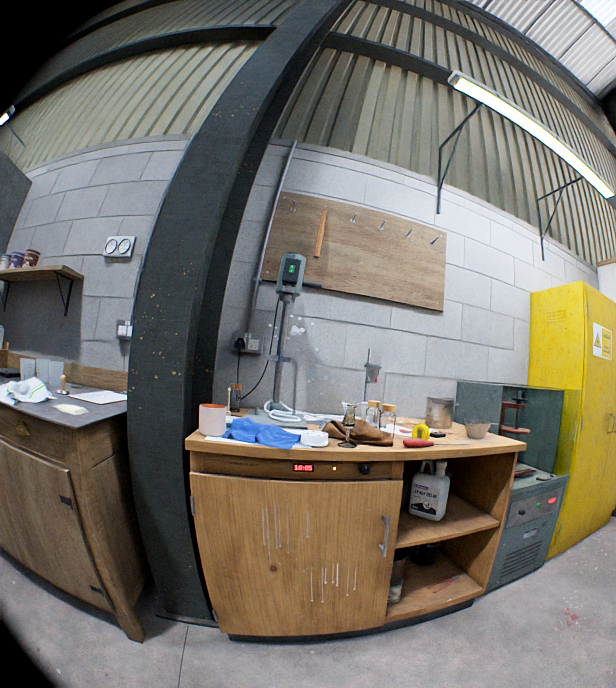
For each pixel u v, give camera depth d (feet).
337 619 2.457
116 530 1.811
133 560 1.986
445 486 3.480
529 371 5.979
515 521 3.802
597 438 4.821
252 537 2.190
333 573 2.463
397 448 2.747
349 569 2.526
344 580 2.503
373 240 4.639
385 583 2.674
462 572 3.801
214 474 2.133
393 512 2.704
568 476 4.297
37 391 1.393
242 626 2.045
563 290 5.148
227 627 1.975
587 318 4.600
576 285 4.820
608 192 4.661
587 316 4.603
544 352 5.602
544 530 4.149
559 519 4.528
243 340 3.772
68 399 1.888
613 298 6.969
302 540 2.363
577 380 4.725
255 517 2.213
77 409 1.660
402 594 3.250
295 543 2.337
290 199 4.104
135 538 2.203
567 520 4.545
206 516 2.040
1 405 0.873
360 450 2.539
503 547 3.756
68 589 0.951
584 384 4.570
